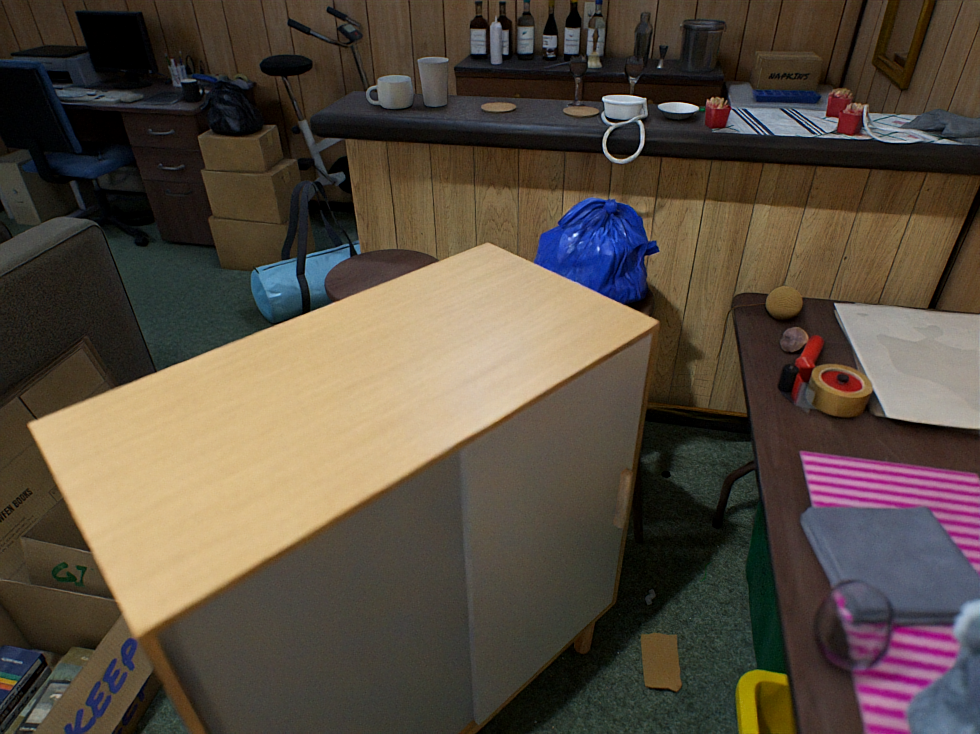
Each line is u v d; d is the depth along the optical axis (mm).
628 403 1196
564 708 1541
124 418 941
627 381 1157
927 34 2198
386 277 1746
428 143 1776
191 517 788
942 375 1335
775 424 1238
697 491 2101
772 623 1490
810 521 1030
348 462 863
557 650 1477
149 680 1540
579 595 1428
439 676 1180
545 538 1198
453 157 1966
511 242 2084
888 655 858
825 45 3016
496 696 1352
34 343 1855
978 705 697
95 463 865
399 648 1047
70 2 3657
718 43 2882
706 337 2128
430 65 1814
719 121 1664
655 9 3078
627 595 1789
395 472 847
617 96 1770
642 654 1644
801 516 1040
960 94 1917
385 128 1766
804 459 1159
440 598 1068
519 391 984
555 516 1188
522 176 1954
